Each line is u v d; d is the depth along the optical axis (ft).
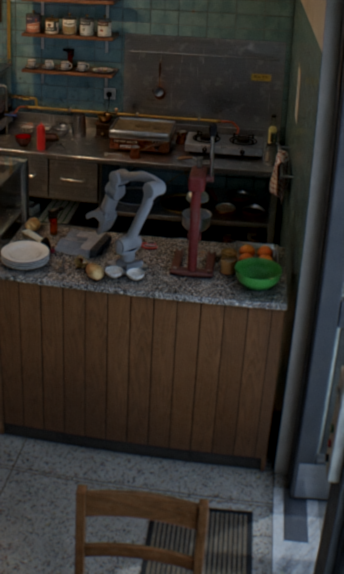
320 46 9.181
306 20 12.035
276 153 15.275
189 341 9.933
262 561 8.568
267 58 16.499
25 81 17.840
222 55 16.810
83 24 16.559
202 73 16.980
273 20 16.449
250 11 16.505
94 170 15.693
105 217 10.598
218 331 9.820
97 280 10.096
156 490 9.879
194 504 6.370
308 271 9.474
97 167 15.669
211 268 10.357
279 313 9.601
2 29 17.685
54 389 10.520
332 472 5.598
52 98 17.801
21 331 10.406
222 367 9.926
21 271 10.275
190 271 10.243
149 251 11.023
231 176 17.359
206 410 10.122
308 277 9.490
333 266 8.832
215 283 10.063
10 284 10.270
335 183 8.620
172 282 10.082
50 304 10.216
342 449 5.537
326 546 5.824
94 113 17.675
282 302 9.538
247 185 17.331
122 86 17.411
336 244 8.768
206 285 10.006
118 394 10.332
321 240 9.200
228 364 9.899
